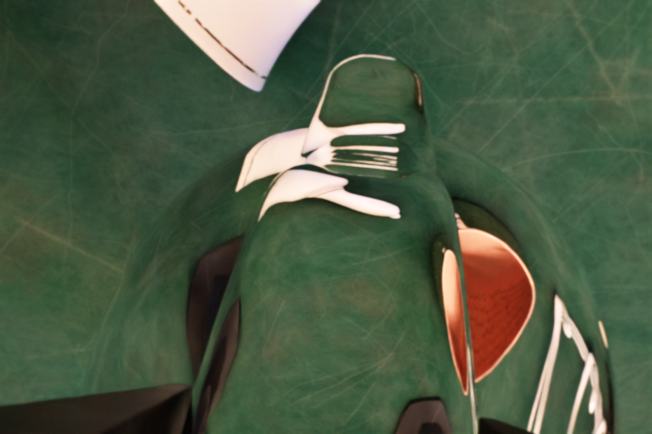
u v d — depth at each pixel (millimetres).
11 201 502
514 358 207
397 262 127
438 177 188
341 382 107
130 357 218
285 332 113
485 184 251
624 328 515
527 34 424
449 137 457
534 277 228
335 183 155
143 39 441
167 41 441
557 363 216
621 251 487
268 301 118
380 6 422
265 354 110
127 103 462
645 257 487
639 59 426
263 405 104
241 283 123
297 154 251
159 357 210
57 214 504
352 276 123
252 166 253
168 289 223
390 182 159
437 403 106
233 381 107
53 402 96
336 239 132
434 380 109
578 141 452
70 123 471
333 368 109
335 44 434
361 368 109
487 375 199
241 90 452
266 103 455
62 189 495
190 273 223
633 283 498
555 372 214
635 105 439
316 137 236
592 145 453
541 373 210
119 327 230
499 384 200
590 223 478
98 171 486
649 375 533
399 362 110
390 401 105
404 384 107
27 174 491
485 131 454
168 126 467
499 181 259
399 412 104
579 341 228
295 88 449
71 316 546
